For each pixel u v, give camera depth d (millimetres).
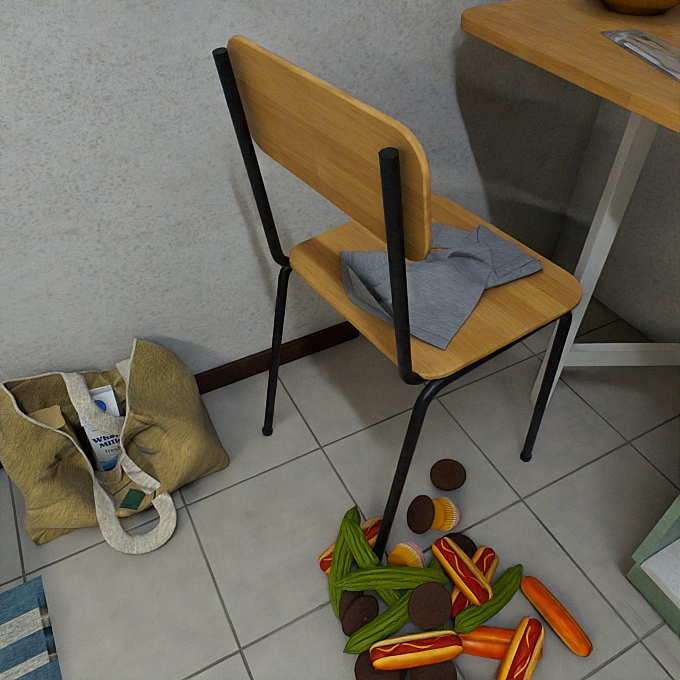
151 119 934
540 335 1521
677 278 1383
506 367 1438
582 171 1529
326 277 945
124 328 1162
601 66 828
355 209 682
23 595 1029
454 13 1073
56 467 1057
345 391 1379
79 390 1059
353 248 1003
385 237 658
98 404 1066
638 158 913
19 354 1086
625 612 1022
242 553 1092
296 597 1035
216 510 1155
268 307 1312
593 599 1037
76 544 1102
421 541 1112
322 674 948
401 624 967
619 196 960
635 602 1034
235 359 1366
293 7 930
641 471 1228
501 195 1450
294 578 1059
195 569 1070
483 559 1055
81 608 1018
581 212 1576
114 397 1084
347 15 980
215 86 950
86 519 1043
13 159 875
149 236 1062
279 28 940
